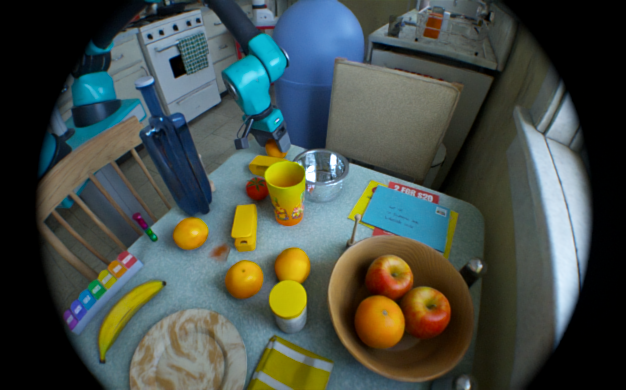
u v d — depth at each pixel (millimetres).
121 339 371
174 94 1934
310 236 522
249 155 708
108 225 884
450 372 351
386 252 445
